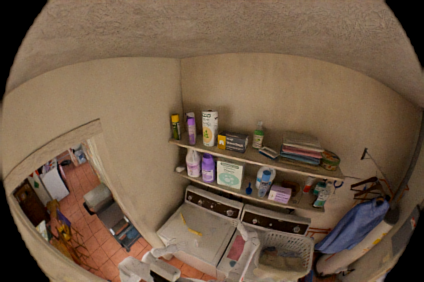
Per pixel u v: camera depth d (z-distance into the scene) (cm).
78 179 267.0
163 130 115.6
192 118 105.1
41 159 24.9
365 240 44.6
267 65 85.6
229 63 97.2
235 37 54.1
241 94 103.5
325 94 73.3
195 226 121.7
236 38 55.6
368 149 64.3
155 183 115.1
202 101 121.5
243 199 146.1
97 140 60.6
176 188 146.5
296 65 75.9
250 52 86.4
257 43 61.1
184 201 165.9
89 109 53.4
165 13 26.1
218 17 32.6
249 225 121.0
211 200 139.0
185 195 153.0
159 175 119.0
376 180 45.2
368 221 40.5
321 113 79.9
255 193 107.3
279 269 60.0
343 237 53.7
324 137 84.5
